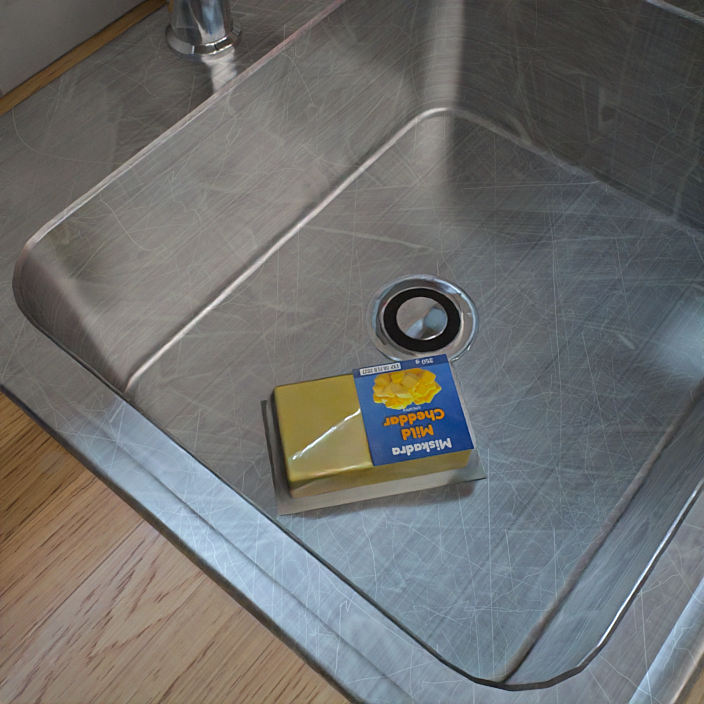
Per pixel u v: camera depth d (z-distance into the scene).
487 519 0.549
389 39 0.654
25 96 0.534
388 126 0.727
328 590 0.357
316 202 0.696
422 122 0.752
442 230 0.683
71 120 0.517
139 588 0.361
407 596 0.523
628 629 0.346
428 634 0.510
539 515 0.550
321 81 0.610
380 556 0.537
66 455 0.396
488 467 0.569
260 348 0.624
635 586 0.358
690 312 0.635
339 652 0.342
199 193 0.565
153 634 0.351
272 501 0.559
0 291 0.447
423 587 0.526
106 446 0.395
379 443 0.536
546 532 0.543
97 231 0.505
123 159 0.498
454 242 0.676
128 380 0.607
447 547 0.539
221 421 0.592
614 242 0.673
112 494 0.385
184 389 0.607
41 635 0.351
